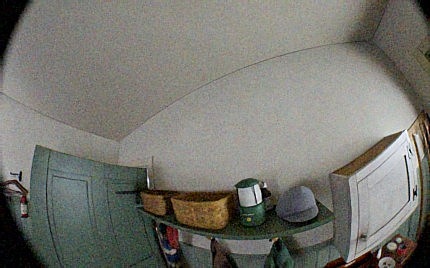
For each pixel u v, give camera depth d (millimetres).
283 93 570
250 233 223
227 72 781
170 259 344
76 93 373
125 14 208
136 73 564
